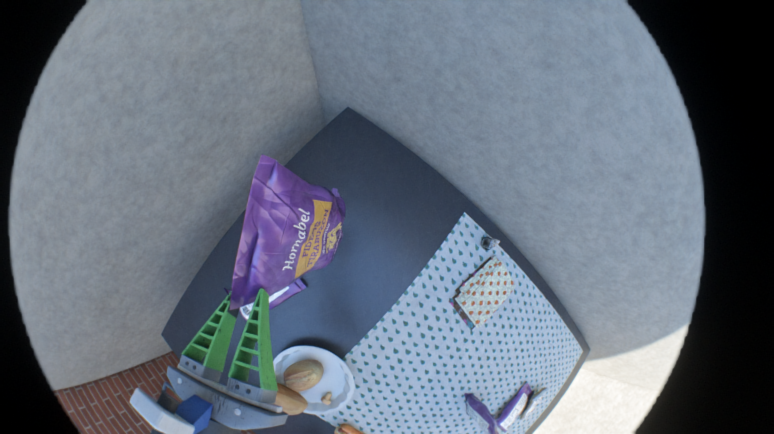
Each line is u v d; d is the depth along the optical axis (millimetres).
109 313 444
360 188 692
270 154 967
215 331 169
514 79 287
